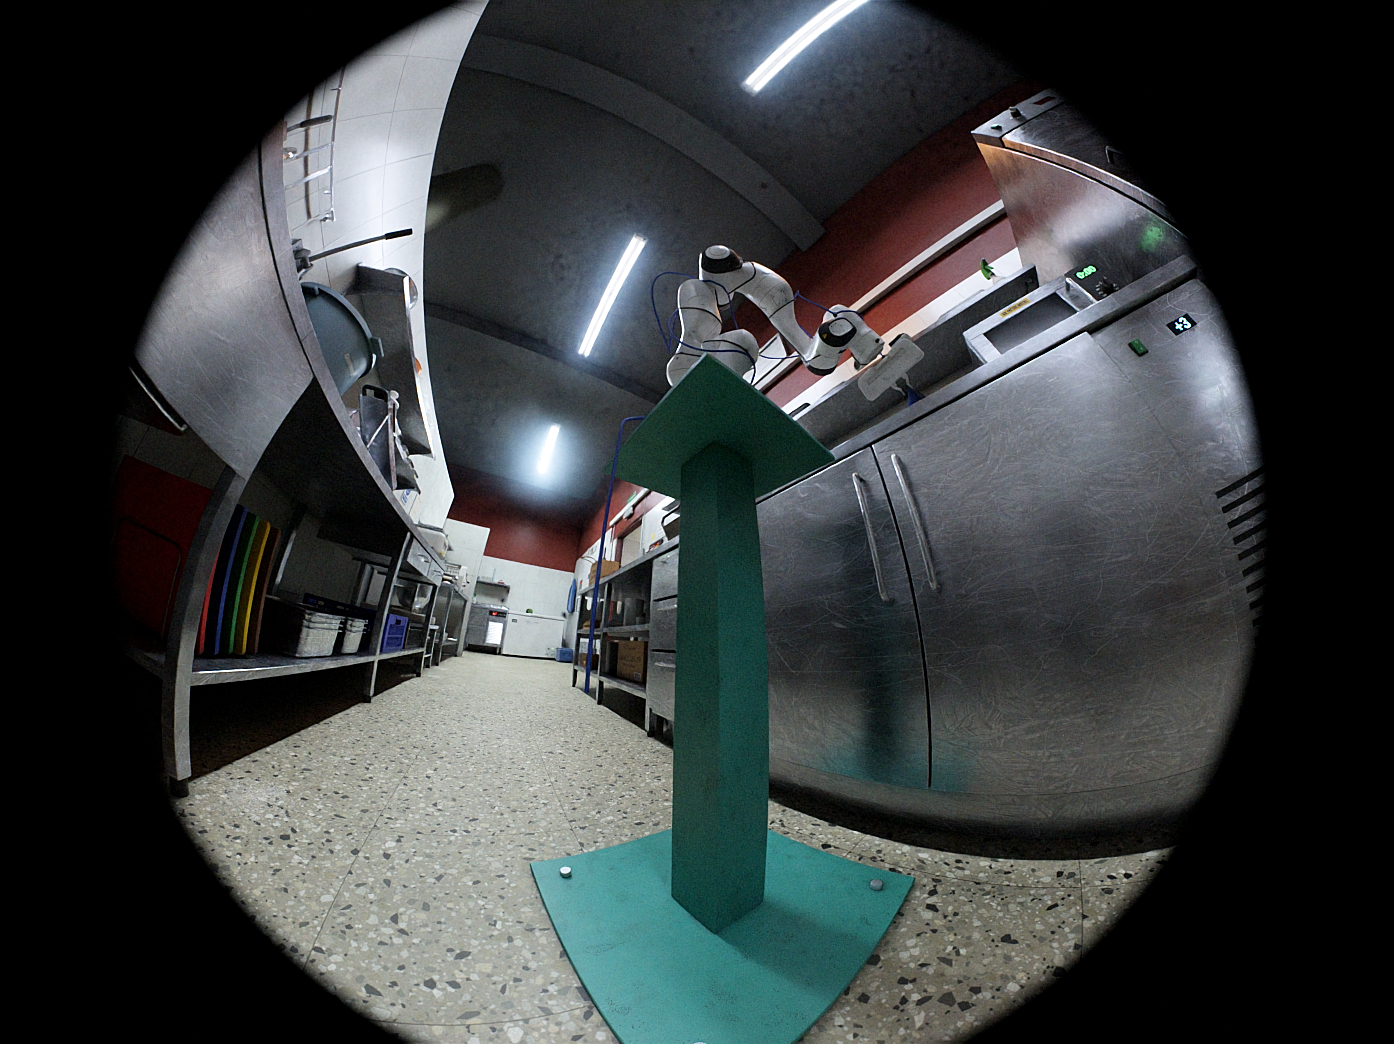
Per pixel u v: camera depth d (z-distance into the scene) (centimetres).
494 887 21.7
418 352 151.8
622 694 214.5
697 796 29.7
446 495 342.1
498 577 546.5
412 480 167.1
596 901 23.3
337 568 121.2
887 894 19.7
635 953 15.0
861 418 129.0
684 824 29.5
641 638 283.0
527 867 28.3
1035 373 29.3
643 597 258.2
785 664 64.8
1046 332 26.1
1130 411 15.1
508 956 11.0
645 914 21.9
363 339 44.9
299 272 30.2
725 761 29.6
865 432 60.6
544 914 19.4
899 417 53.6
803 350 74.7
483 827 35.4
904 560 48.2
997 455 35.8
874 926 14.9
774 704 63.7
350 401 99.8
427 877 18.2
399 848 21.0
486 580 516.9
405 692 109.0
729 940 17.3
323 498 75.9
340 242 42.3
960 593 38.1
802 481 74.7
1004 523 33.8
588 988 9.1
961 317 70.4
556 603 602.3
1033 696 23.9
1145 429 13.1
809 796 55.4
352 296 66.8
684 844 28.1
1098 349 18.1
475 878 22.1
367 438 70.3
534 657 516.5
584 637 257.0
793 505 75.4
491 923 15.1
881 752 40.4
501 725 100.8
